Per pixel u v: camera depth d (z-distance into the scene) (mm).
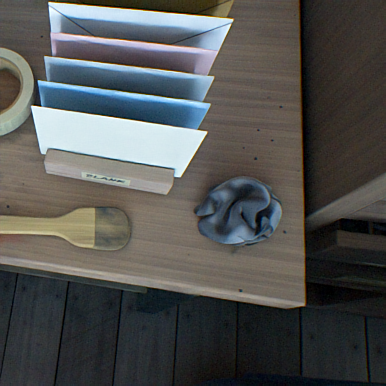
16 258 467
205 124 481
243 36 508
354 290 867
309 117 498
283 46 496
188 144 386
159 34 417
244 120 476
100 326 1146
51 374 1127
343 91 432
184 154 406
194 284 431
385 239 461
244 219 424
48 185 487
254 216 413
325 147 454
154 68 425
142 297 1022
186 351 1095
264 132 468
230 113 481
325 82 471
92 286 1181
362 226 501
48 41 548
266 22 509
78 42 417
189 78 383
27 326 1174
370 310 961
